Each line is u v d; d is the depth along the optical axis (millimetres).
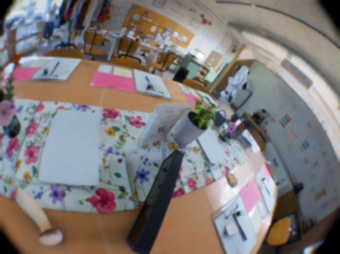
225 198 356
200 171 403
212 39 5109
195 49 5507
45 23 1059
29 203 59
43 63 335
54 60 398
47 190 126
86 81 438
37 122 197
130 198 232
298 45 1025
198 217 263
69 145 229
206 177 394
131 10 2954
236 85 999
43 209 90
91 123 313
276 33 1544
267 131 2111
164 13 3527
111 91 478
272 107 2006
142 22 3622
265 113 2027
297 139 1358
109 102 426
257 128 1976
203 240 204
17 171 83
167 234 196
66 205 136
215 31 4703
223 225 255
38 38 1177
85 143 262
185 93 887
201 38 4990
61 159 194
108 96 446
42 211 78
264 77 2143
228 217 282
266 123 2049
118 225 171
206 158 472
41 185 122
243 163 605
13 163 82
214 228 244
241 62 2346
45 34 1388
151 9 3233
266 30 1862
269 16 1146
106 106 403
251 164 661
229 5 2005
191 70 3988
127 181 262
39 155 158
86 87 413
